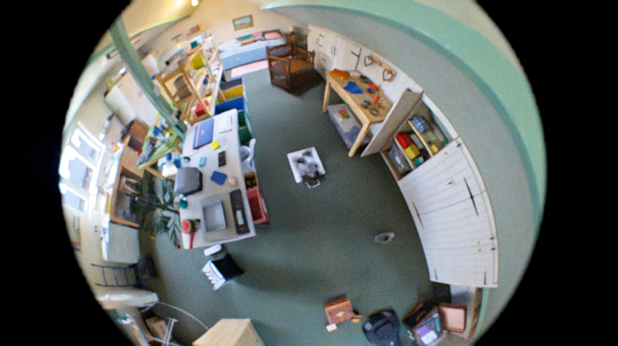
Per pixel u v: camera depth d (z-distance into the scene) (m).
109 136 0.930
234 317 0.971
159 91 0.688
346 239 1.446
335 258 1.357
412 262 1.265
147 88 0.556
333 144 1.972
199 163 0.972
